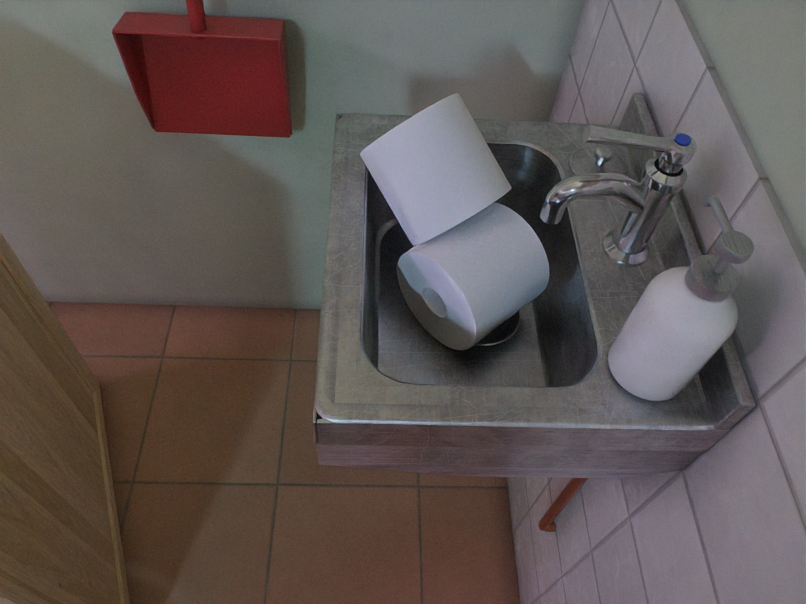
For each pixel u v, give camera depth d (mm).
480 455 604
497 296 659
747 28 566
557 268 722
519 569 1270
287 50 1043
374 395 556
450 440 571
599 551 854
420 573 1279
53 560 906
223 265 1488
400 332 741
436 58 1057
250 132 1111
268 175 1263
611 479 821
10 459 854
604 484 843
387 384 563
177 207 1333
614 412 560
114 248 1437
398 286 779
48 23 1002
